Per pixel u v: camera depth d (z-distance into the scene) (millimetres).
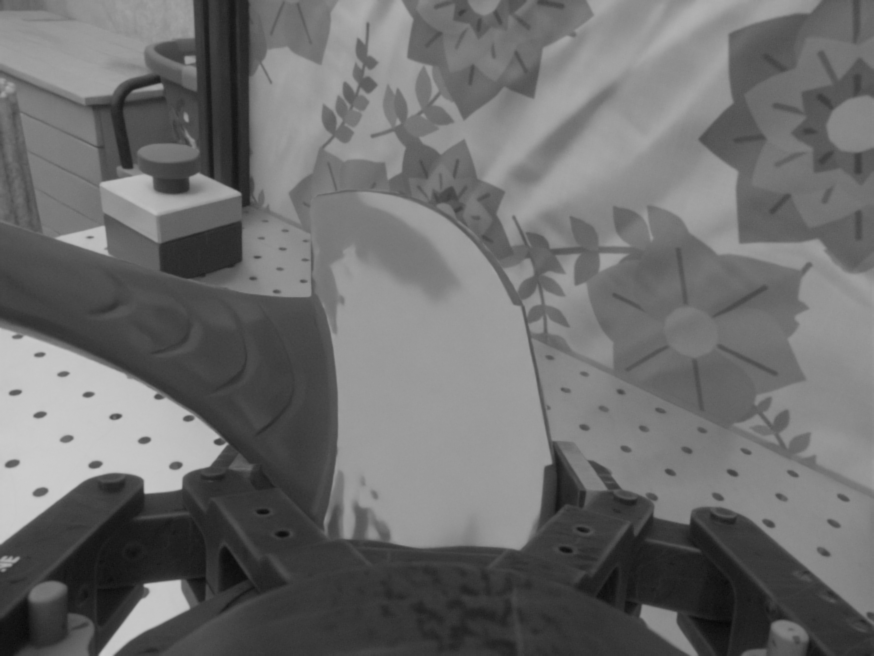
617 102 377
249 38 539
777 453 387
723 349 387
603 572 109
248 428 153
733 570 122
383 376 185
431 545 162
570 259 428
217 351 150
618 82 373
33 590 98
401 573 61
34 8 2508
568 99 394
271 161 571
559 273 436
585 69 382
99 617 125
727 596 136
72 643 99
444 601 56
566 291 438
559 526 119
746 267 364
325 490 168
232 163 583
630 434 387
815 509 351
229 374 151
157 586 267
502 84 417
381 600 57
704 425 402
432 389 183
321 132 525
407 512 166
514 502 167
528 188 430
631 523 123
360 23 467
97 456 323
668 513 335
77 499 128
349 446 175
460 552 122
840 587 308
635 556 140
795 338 361
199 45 533
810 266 345
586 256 420
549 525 119
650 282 400
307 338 184
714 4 333
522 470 171
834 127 319
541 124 410
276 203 586
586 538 115
